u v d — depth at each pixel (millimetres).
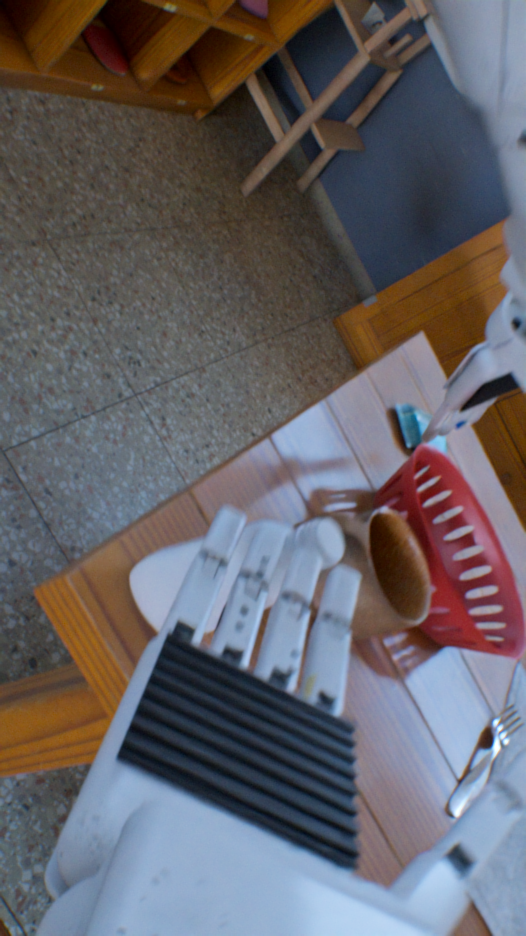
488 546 729
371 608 501
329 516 501
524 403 2265
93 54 1769
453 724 643
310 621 527
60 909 141
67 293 1516
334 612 292
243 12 1918
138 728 186
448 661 680
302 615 282
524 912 613
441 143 2508
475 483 925
